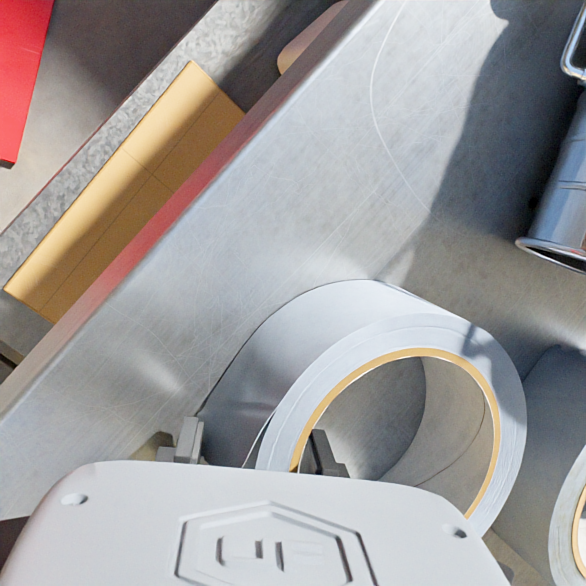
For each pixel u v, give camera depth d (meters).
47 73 0.967
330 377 0.213
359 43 0.235
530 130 0.273
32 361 0.236
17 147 0.965
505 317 0.293
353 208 0.251
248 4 0.833
